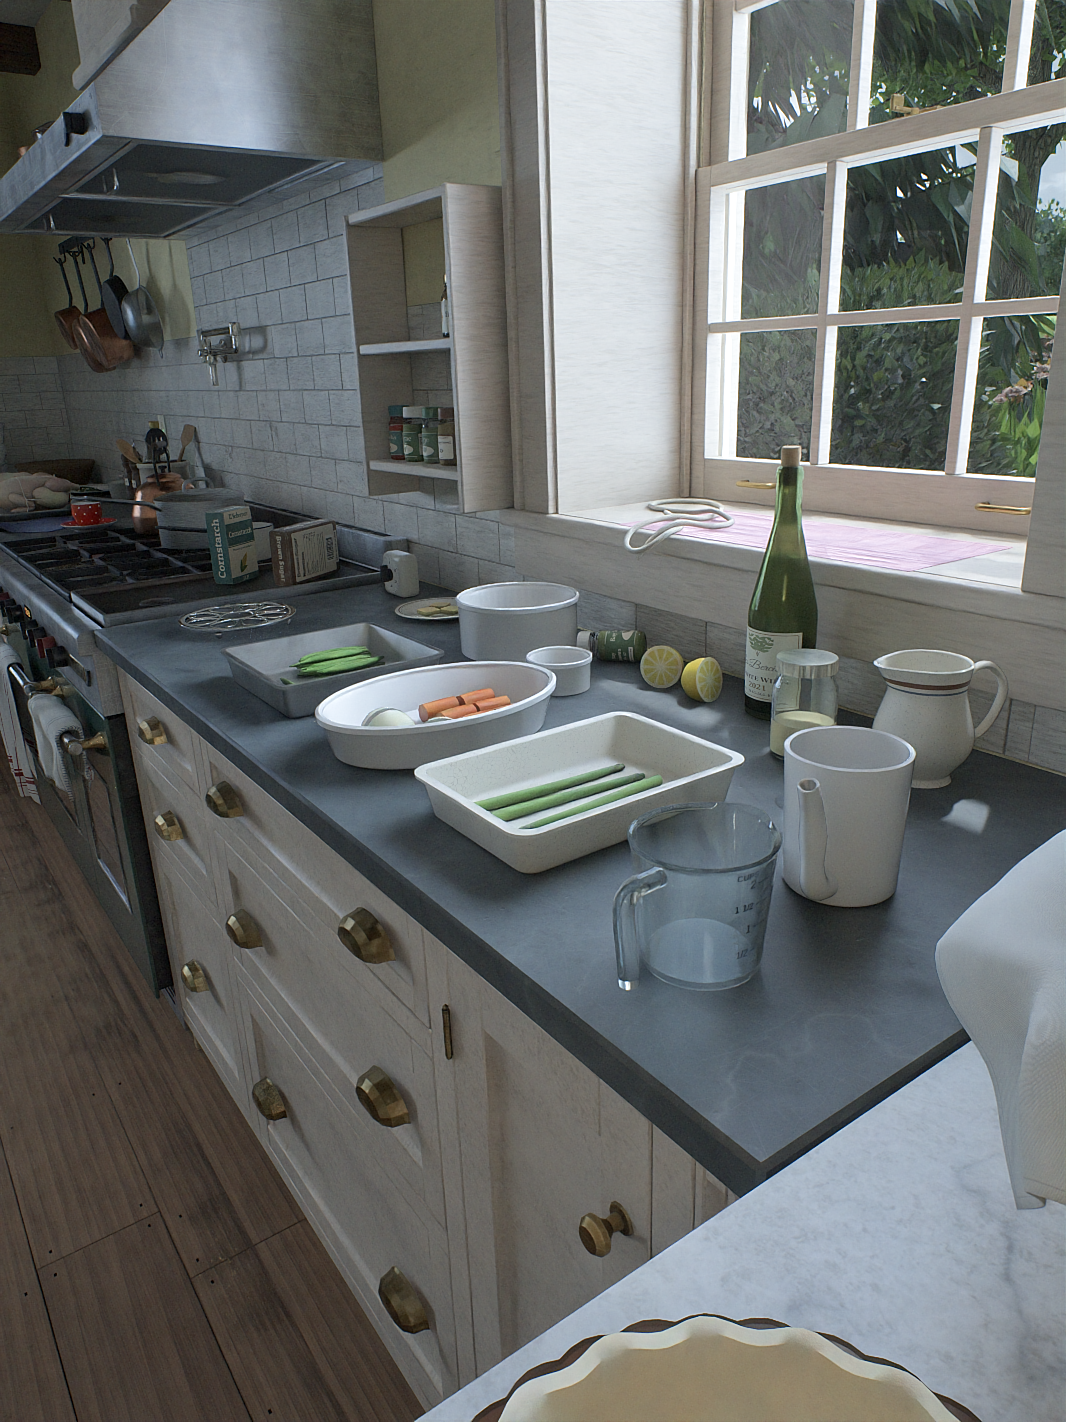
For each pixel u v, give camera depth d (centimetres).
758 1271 47.6
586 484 165.3
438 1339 113.3
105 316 327.9
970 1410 41.1
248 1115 170.8
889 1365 39.1
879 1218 50.3
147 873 195.3
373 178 188.7
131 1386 138.4
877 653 116.1
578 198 150.8
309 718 126.4
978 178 124.7
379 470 189.4
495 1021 83.0
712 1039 64.1
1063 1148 39.7
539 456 161.7
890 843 77.2
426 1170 104.4
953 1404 37.6
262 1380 138.7
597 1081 71.4
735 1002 67.7
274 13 167.0
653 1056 62.7
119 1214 167.1
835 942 74.2
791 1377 38.6
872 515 147.7
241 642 163.7
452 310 155.9
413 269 184.0
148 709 169.7
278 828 123.8
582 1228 71.3
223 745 122.5
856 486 148.9
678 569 140.7
